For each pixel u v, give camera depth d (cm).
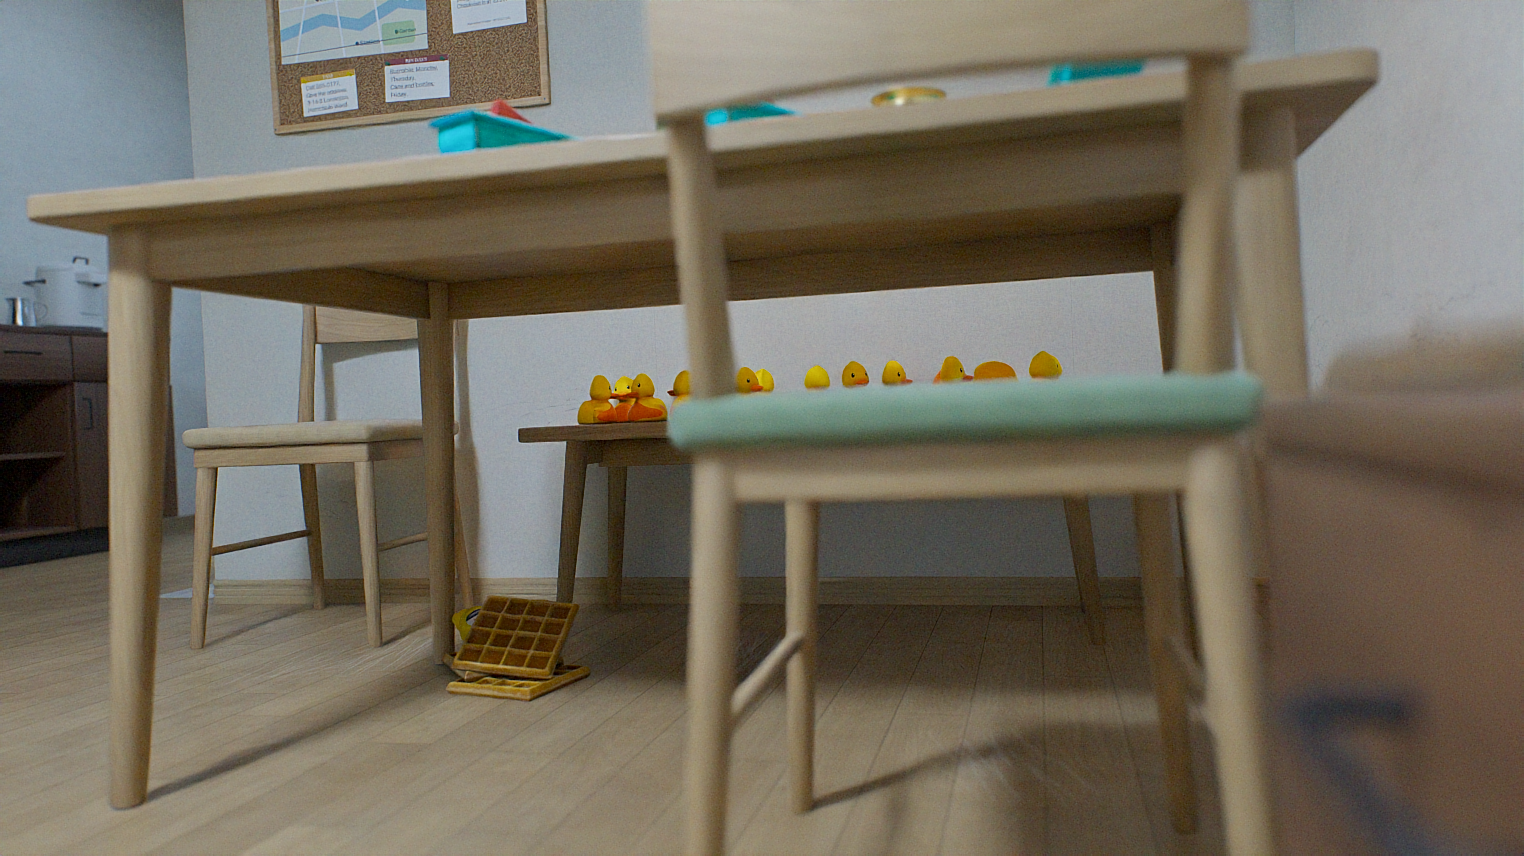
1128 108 93.6
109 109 470.6
